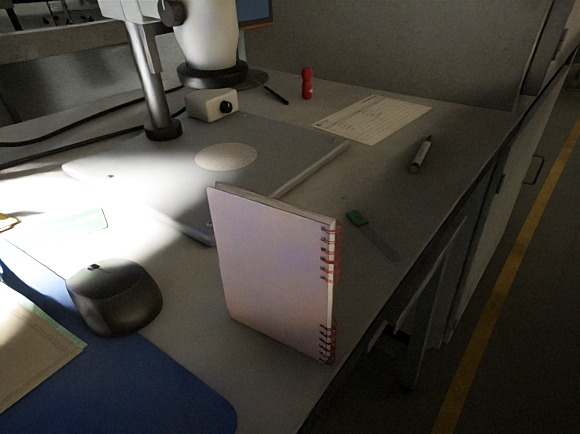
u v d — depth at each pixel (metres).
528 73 0.792
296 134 0.674
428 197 0.535
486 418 1.210
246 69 0.528
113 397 0.316
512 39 0.771
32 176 0.605
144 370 0.333
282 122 0.718
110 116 0.794
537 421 1.207
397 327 0.597
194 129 0.699
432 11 0.824
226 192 0.282
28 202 0.548
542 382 1.301
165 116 0.656
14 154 0.663
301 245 0.271
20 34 0.713
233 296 0.353
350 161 0.625
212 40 0.483
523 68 0.782
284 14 1.027
